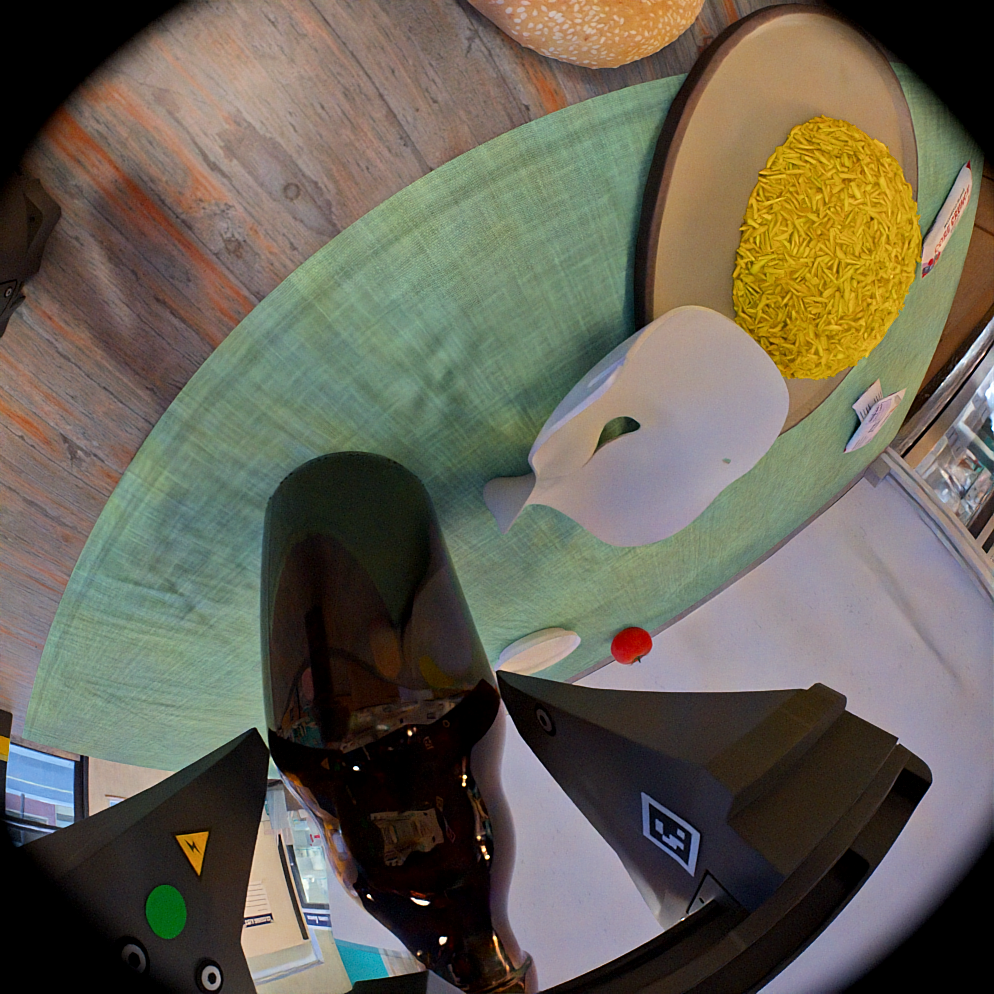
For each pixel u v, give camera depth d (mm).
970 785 202
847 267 97
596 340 150
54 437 81
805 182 87
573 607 355
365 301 107
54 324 60
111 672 181
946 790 230
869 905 200
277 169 68
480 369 142
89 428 88
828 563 526
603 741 54
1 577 93
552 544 254
